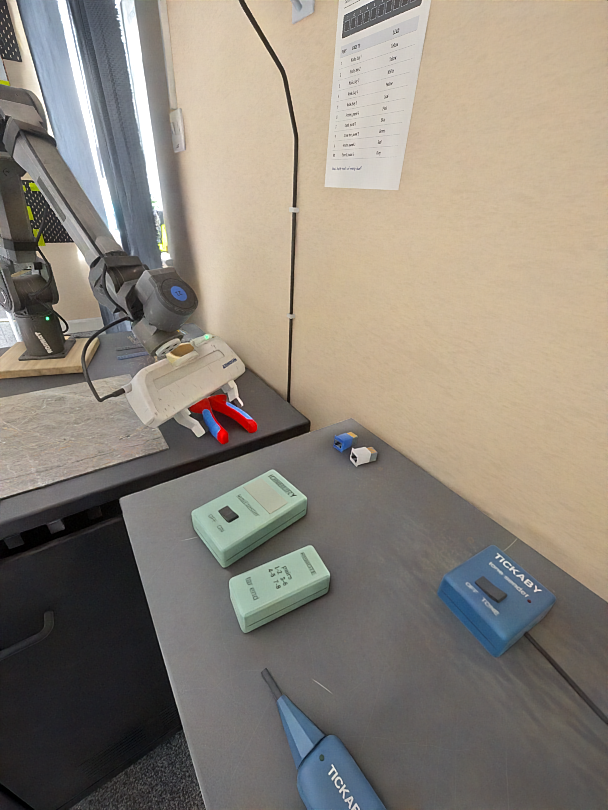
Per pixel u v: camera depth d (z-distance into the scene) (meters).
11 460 0.456
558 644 0.279
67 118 1.614
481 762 0.217
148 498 0.392
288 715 0.218
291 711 0.219
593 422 0.309
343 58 0.432
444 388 0.430
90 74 0.904
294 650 0.266
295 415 0.590
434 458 0.472
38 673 0.497
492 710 0.240
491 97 0.312
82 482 0.432
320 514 0.383
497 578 0.294
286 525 0.361
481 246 0.351
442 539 0.362
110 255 0.496
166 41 0.825
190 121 0.848
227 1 0.603
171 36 0.818
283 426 0.560
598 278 0.282
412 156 0.389
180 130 0.891
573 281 0.296
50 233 2.877
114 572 0.492
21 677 0.484
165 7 0.798
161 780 0.808
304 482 0.426
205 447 0.504
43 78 2.019
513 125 0.304
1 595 0.413
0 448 0.475
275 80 0.550
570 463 0.333
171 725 0.775
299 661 0.260
